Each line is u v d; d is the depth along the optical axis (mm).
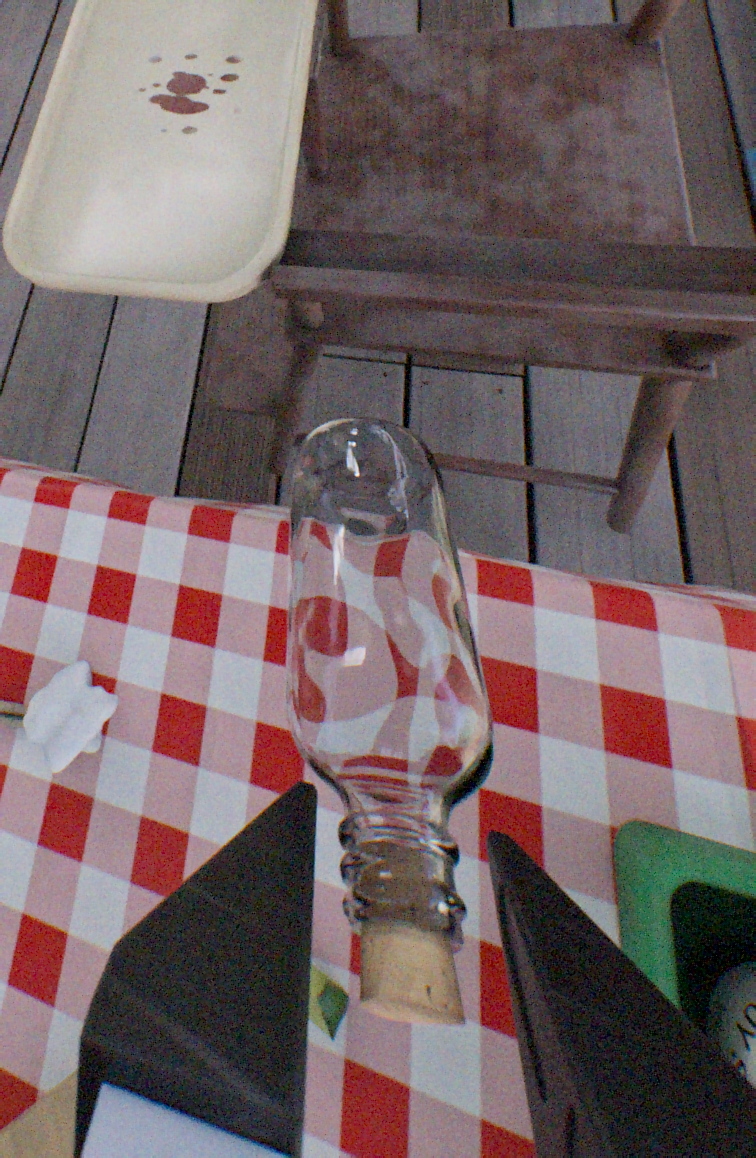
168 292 405
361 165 618
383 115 637
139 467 1118
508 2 1385
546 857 261
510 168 576
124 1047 72
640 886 227
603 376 988
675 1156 67
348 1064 251
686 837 244
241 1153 67
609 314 328
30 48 1692
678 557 866
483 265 380
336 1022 250
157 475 1104
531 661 290
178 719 317
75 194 476
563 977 87
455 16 1367
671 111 560
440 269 386
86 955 286
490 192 571
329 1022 250
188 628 334
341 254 408
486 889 262
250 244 418
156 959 83
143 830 301
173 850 295
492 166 581
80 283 425
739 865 225
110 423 1169
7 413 1234
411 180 597
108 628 344
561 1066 77
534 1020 89
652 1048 78
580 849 260
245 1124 68
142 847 298
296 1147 67
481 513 950
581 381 993
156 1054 72
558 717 279
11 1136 260
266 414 800
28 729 309
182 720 317
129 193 463
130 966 82
